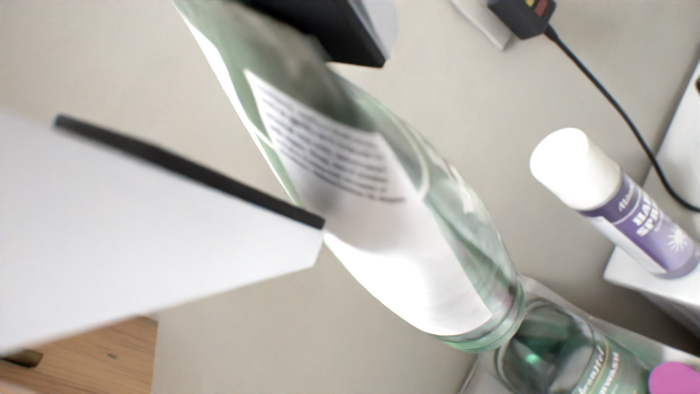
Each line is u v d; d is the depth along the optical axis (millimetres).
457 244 61
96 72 281
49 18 268
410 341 400
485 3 390
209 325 325
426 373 411
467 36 394
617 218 365
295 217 55
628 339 409
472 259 72
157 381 314
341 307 368
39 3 265
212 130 313
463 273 73
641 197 365
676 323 571
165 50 296
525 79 427
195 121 308
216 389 332
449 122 395
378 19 58
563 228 467
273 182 335
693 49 531
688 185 457
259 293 339
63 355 206
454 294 81
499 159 422
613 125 485
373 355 386
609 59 472
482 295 96
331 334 367
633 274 457
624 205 358
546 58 435
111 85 285
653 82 506
